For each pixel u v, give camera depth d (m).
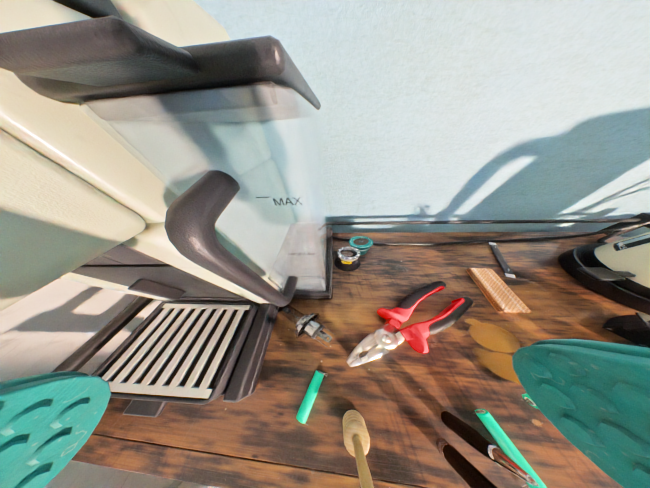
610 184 0.242
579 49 0.137
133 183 0.057
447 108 0.176
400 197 0.288
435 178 0.251
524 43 0.136
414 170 0.241
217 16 0.133
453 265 0.252
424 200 0.291
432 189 0.269
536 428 0.119
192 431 0.129
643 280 0.175
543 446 0.113
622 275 0.180
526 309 0.181
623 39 0.131
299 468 0.112
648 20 0.123
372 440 0.120
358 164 0.238
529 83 0.156
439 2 0.122
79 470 0.243
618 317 0.169
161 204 0.067
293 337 0.181
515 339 0.166
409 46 0.141
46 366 0.212
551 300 0.197
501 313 0.188
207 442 0.124
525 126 0.186
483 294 0.209
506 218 0.318
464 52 0.142
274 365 0.161
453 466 0.099
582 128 0.184
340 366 0.157
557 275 0.225
